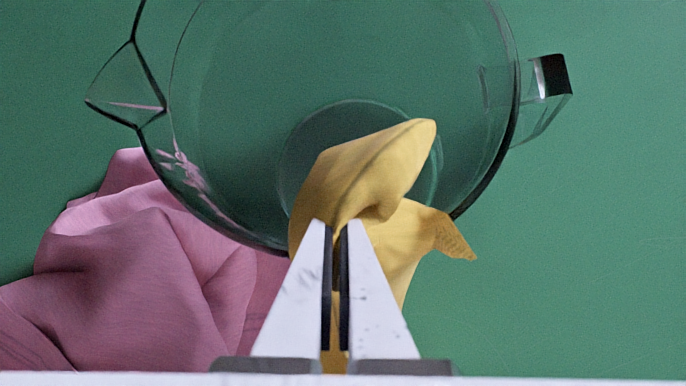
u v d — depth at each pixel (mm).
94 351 264
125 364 271
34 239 312
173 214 256
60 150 322
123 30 334
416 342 283
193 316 256
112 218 284
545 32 310
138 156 295
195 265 263
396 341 83
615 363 273
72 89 329
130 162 295
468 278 287
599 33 307
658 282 278
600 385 55
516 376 275
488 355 279
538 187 293
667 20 306
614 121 297
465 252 153
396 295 218
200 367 260
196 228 260
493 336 280
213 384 54
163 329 262
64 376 55
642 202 287
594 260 283
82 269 293
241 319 278
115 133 321
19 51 338
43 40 338
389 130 135
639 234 284
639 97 298
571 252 285
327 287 100
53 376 55
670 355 271
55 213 315
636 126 295
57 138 324
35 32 339
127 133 321
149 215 251
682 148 291
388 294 96
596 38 307
